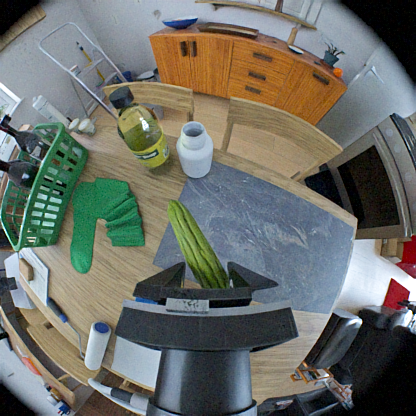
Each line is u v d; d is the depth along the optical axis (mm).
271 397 604
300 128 334
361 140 469
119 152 384
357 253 868
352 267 852
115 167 376
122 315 62
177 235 180
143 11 467
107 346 282
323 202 310
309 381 354
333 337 478
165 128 1256
